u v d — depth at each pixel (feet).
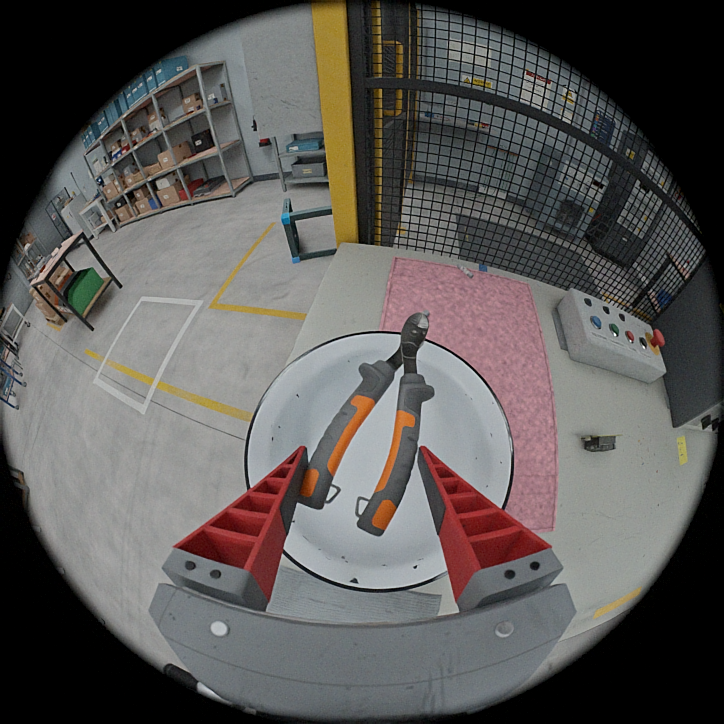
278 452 0.848
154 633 1.561
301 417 0.985
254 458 0.761
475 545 0.267
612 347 0.952
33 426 3.369
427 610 0.647
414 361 0.678
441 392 0.993
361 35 0.460
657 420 0.887
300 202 7.181
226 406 3.870
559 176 4.499
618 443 0.882
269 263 5.585
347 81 0.719
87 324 4.811
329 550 0.664
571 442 0.933
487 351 1.182
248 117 5.967
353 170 1.232
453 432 0.969
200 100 4.643
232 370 4.203
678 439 0.766
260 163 7.975
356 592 0.706
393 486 0.493
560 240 6.276
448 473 0.451
